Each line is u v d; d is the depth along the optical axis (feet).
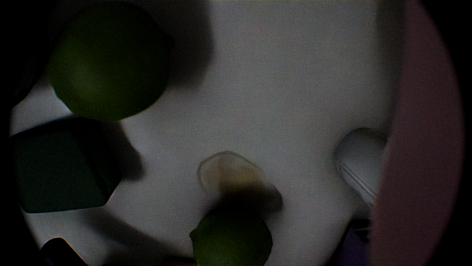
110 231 0.642
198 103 0.503
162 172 0.571
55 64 0.264
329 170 0.636
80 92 0.279
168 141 0.535
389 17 0.463
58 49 0.256
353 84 0.528
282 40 0.465
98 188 0.451
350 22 0.461
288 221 0.708
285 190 0.648
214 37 0.446
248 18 0.438
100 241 0.658
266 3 0.428
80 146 0.409
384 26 0.471
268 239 0.536
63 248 0.489
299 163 0.611
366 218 0.761
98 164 0.462
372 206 0.450
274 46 0.468
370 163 0.458
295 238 0.752
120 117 0.349
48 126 0.447
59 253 0.469
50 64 0.270
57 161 0.411
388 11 0.456
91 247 0.667
